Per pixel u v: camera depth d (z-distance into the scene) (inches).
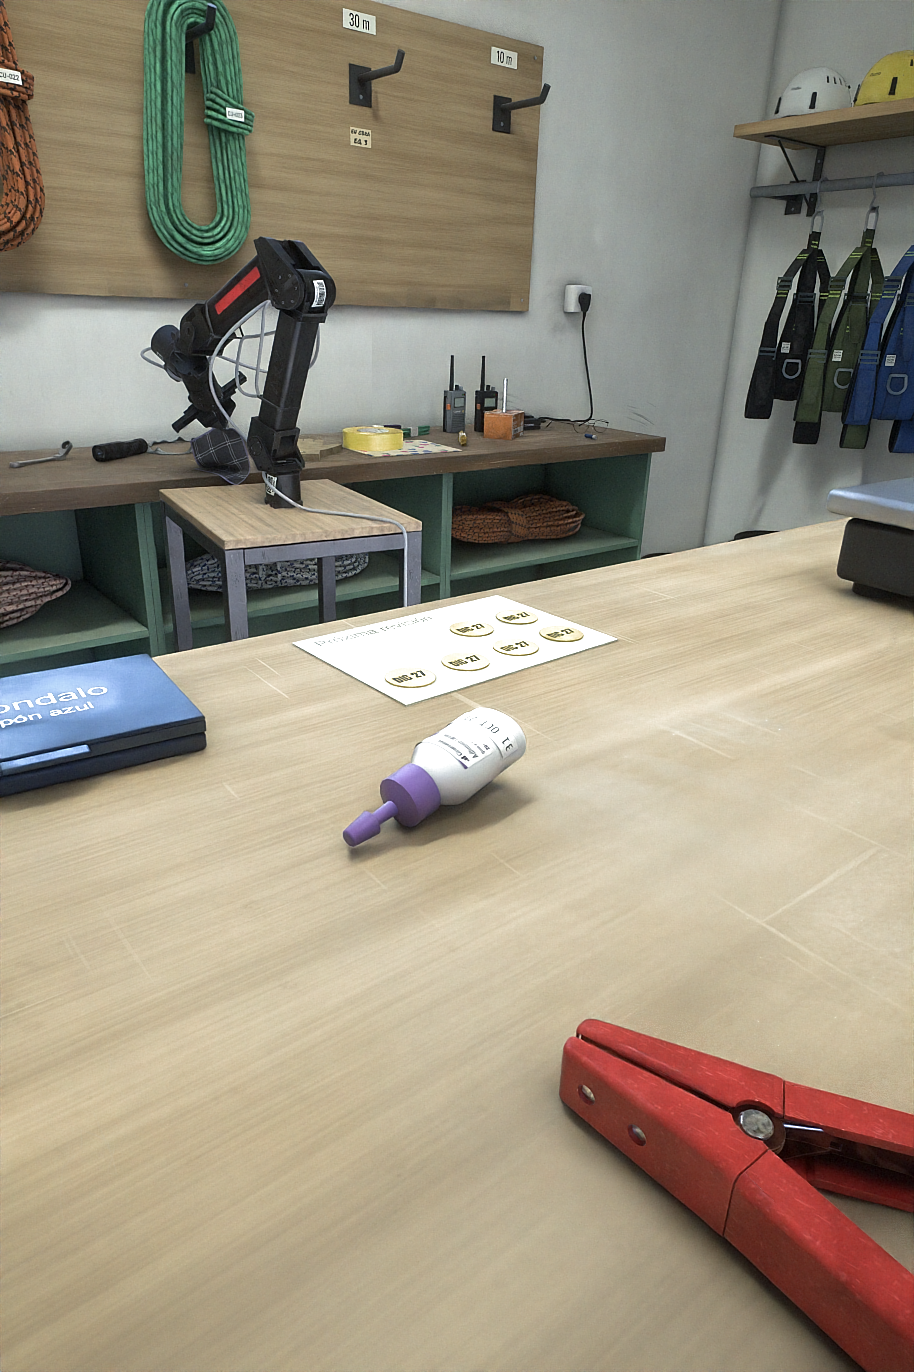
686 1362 6.22
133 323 80.86
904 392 106.56
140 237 78.27
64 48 70.72
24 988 9.29
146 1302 6.47
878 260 108.03
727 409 135.32
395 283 94.68
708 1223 7.02
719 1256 6.92
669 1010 9.30
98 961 9.70
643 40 105.03
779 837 12.46
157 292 80.55
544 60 97.87
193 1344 6.22
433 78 89.98
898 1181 7.38
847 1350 6.17
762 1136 7.05
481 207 98.09
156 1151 7.59
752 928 10.59
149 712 14.08
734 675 18.01
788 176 120.49
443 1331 6.35
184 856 11.55
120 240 77.40
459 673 17.52
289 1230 6.98
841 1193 7.35
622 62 104.21
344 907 10.69
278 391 58.50
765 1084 7.48
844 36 111.40
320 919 10.47
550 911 10.75
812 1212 6.45
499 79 94.47
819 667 18.59
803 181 118.85
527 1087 8.32
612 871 11.56
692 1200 7.10
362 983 9.51
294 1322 6.37
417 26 87.31
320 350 92.72
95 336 79.29
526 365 109.99
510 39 93.78
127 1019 8.94
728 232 124.19
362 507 62.93
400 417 101.29
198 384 63.58
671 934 10.44
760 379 114.46
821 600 23.01
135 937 10.08
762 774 14.16
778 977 9.83
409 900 10.86
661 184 113.88
